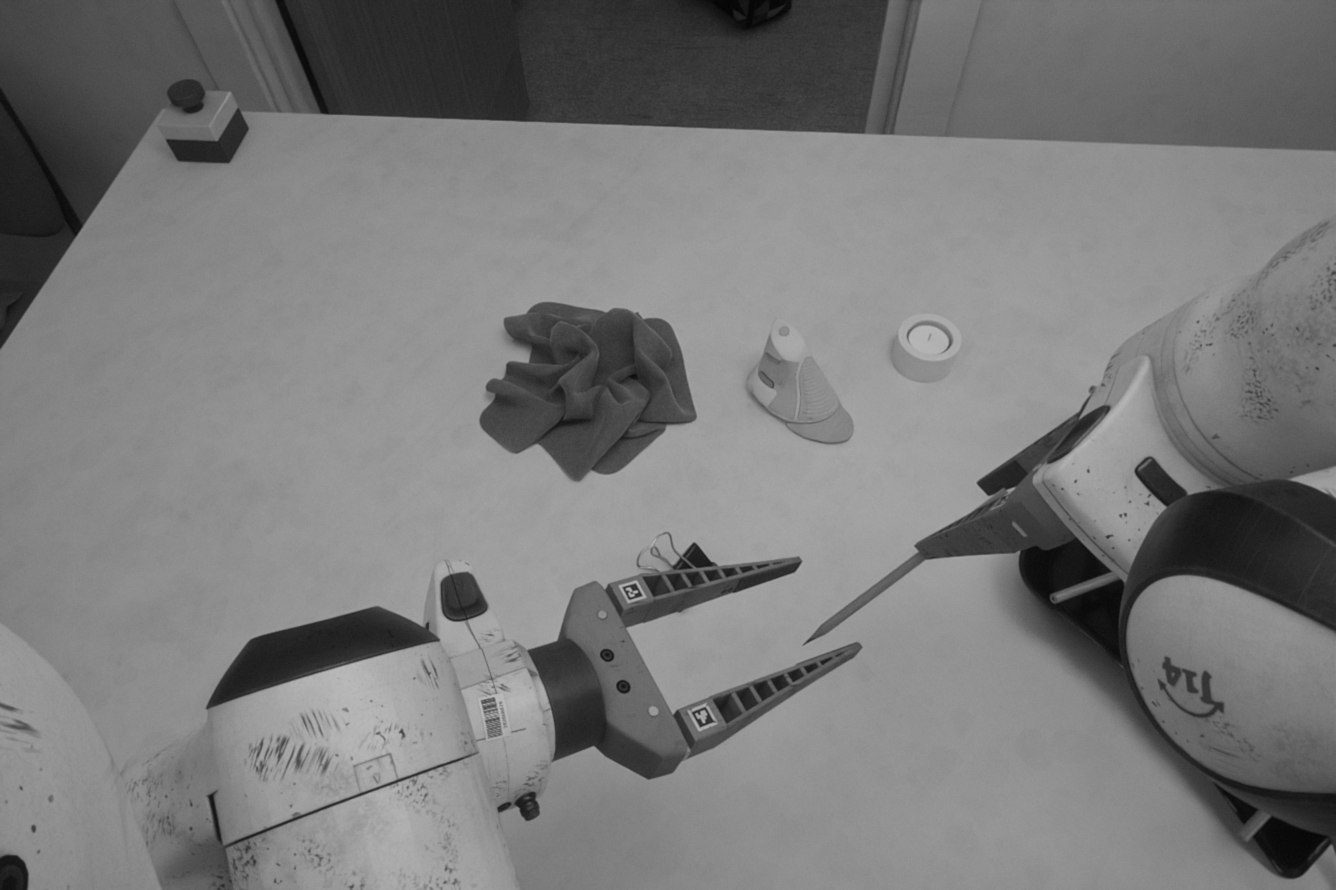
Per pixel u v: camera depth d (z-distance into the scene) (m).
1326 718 0.223
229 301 0.951
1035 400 0.841
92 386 0.892
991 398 0.844
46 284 0.976
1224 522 0.252
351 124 1.116
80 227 1.466
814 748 0.669
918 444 0.818
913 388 0.854
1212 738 0.253
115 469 0.835
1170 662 0.259
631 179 1.038
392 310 0.935
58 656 0.732
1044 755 0.660
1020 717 0.676
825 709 0.685
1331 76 1.143
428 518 0.793
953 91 1.203
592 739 0.466
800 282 0.937
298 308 0.942
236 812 0.304
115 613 0.752
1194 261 0.934
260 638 0.335
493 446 0.834
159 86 1.355
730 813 0.646
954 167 1.030
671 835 0.639
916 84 1.200
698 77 2.531
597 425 0.827
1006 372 0.861
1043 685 0.690
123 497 0.817
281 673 0.311
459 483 0.812
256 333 0.924
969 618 0.722
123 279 0.976
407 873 0.297
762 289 0.933
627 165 1.052
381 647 0.325
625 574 0.755
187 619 0.746
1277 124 1.206
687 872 0.625
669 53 2.601
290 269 0.975
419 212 1.019
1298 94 1.168
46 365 0.910
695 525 0.779
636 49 2.618
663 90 2.502
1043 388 0.848
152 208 1.040
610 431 0.803
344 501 0.806
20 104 1.413
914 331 0.856
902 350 0.842
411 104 1.712
